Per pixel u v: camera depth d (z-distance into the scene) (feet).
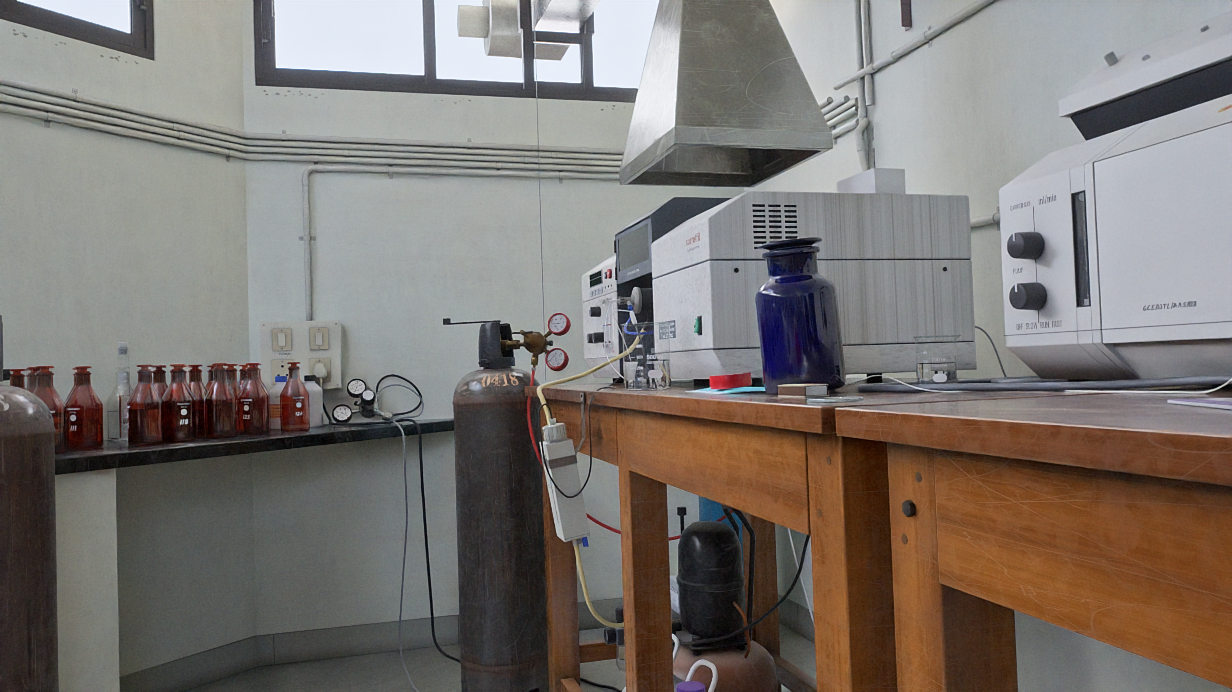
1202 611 1.609
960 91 7.217
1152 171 2.964
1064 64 6.145
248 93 9.868
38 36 8.122
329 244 10.033
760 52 6.278
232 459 9.549
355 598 9.971
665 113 6.168
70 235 8.277
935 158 7.555
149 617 8.734
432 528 10.215
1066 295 3.342
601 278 7.300
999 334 6.847
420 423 9.450
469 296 10.417
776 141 6.079
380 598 10.041
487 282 10.477
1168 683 5.468
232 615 9.470
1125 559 1.771
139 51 8.911
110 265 8.569
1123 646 1.781
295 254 9.936
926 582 2.418
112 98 8.655
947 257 5.420
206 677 9.159
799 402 3.095
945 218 5.425
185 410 7.878
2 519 5.276
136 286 8.770
